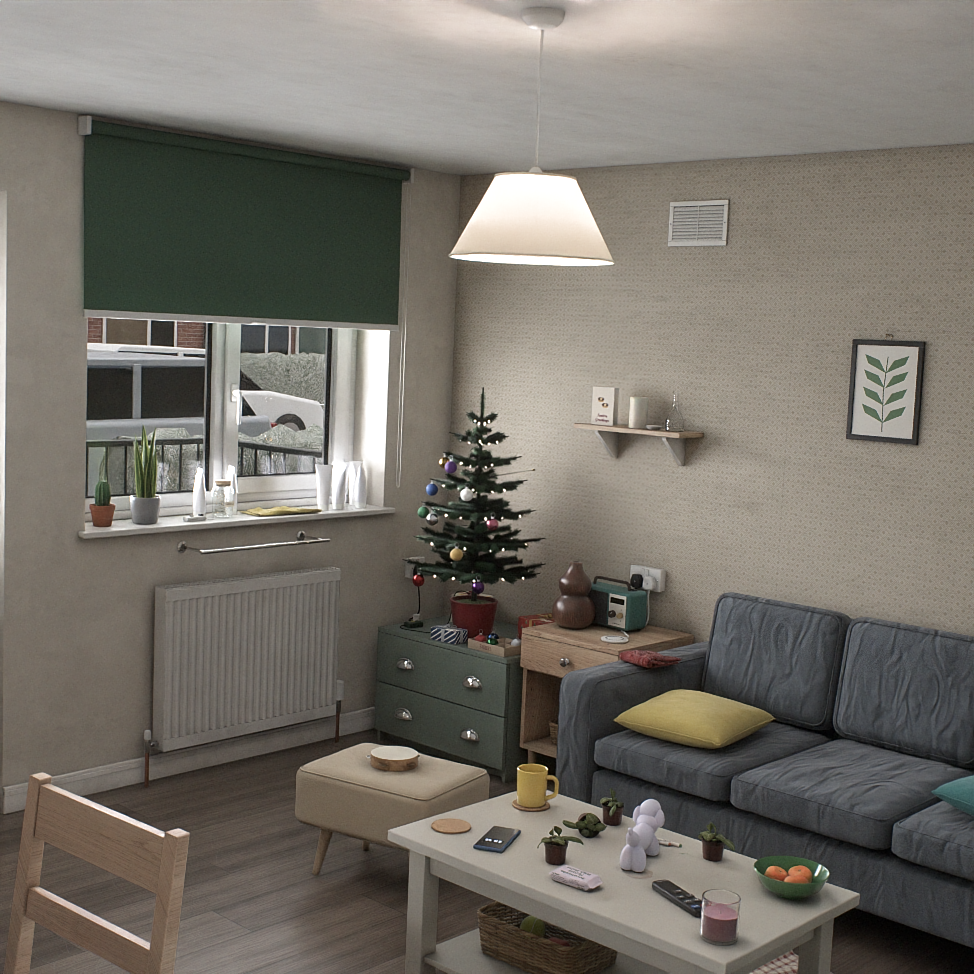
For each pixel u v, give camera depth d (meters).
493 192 2.926
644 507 5.444
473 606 5.542
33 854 2.453
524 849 3.405
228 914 4.034
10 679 4.736
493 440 5.517
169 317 5.012
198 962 3.723
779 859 3.278
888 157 4.683
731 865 3.360
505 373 5.908
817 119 4.157
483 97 4.031
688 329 5.264
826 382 4.880
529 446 5.835
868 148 4.700
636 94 3.873
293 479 5.758
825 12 2.840
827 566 4.911
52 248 4.684
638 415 5.309
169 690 5.090
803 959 3.224
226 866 4.391
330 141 5.120
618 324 5.488
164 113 4.613
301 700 5.560
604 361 5.544
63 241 4.710
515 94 3.958
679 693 4.615
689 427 5.282
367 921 4.028
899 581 4.728
